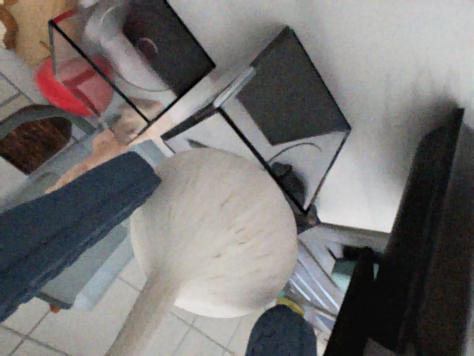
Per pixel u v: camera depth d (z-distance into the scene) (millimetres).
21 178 433
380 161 174
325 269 396
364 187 202
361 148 175
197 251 62
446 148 102
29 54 358
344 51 133
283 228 68
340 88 150
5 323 417
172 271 62
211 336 668
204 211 63
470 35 101
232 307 70
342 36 129
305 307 663
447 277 79
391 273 87
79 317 483
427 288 73
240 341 730
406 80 127
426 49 113
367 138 166
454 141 103
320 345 952
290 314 66
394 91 134
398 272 86
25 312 433
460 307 76
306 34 138
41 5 237
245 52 170
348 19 121
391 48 120
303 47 144
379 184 190
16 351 425
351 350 104
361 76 138
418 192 103
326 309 579
